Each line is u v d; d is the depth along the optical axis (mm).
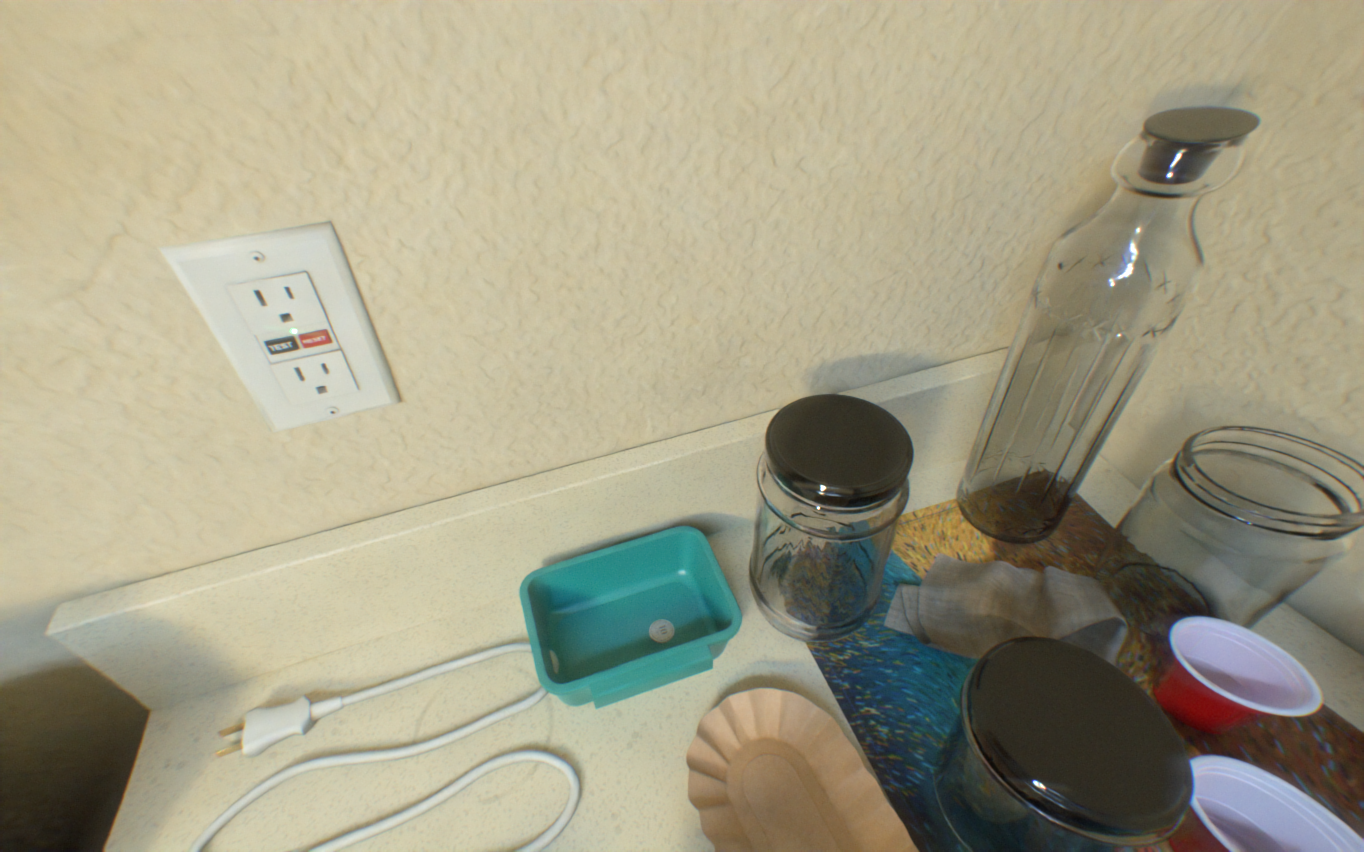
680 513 551
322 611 494
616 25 335
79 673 492
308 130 324
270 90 311
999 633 497
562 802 447
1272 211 476
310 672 516
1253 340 499
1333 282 461
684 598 539
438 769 465
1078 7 408
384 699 499
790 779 450
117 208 323
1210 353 524
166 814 461
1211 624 462
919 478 618
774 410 537
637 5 333
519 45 328
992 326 559
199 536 449
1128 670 494
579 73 343
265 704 501
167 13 289
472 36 320
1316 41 453
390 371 415
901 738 465
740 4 347
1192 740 465
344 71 314
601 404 482
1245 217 488
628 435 510
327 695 503
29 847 586
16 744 515
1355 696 491
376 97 323
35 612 450
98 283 340
